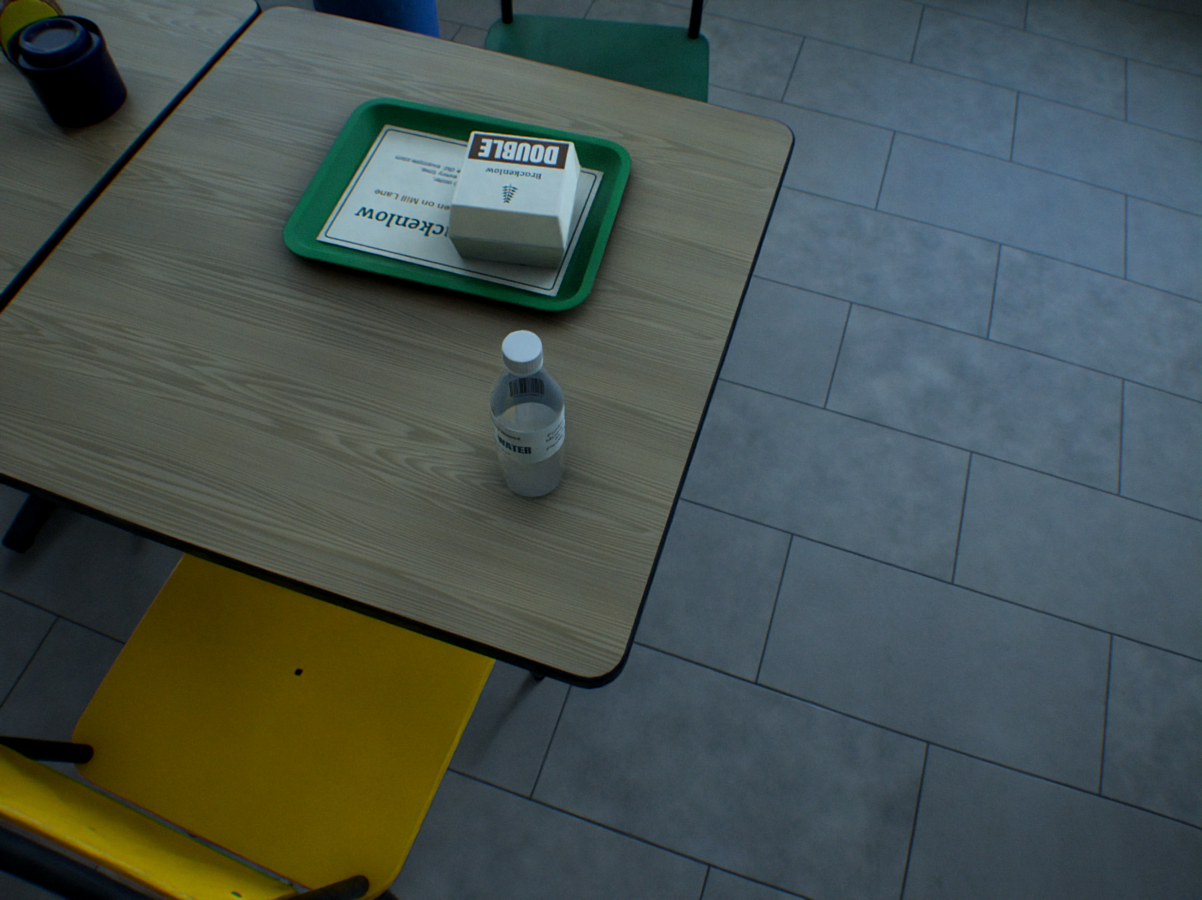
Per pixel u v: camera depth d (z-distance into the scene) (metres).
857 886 1.333
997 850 1.364
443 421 0.860
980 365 1.848
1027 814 1.393
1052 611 1.573
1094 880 1.343
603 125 1.086
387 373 0.887
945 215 2.068
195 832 0.922
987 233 2.044
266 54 1.136
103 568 1.551
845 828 1.376
